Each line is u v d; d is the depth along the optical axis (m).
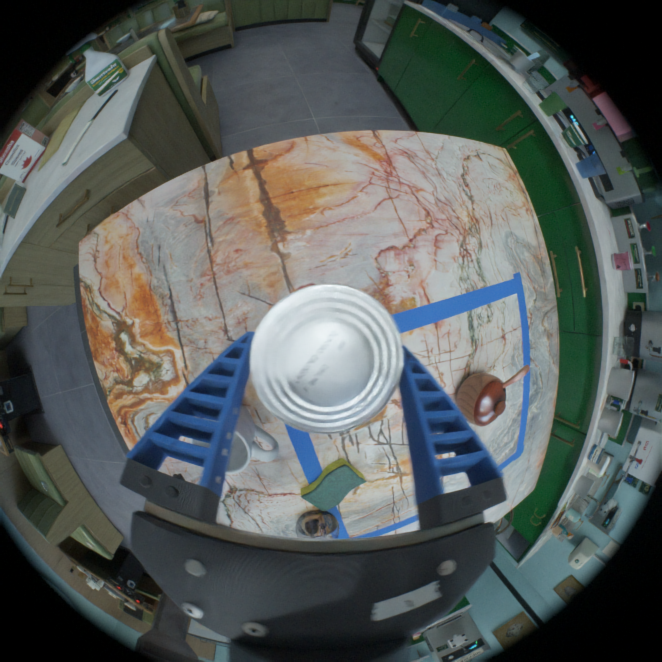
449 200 0.366
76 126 0.168
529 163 0.447
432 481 0.067
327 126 1.031
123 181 0.357
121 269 0.323
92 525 0.782
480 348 0.391
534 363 0.415
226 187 0.332
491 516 0.459
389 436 0.386
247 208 0.339
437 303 0.376
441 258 0.372
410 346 0.377
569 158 0.253
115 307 0.326
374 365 0.117
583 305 0.425
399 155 0.352
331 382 0.115
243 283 0.347
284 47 0.912
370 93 1.025
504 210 0.380
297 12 0.658
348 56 0.970
